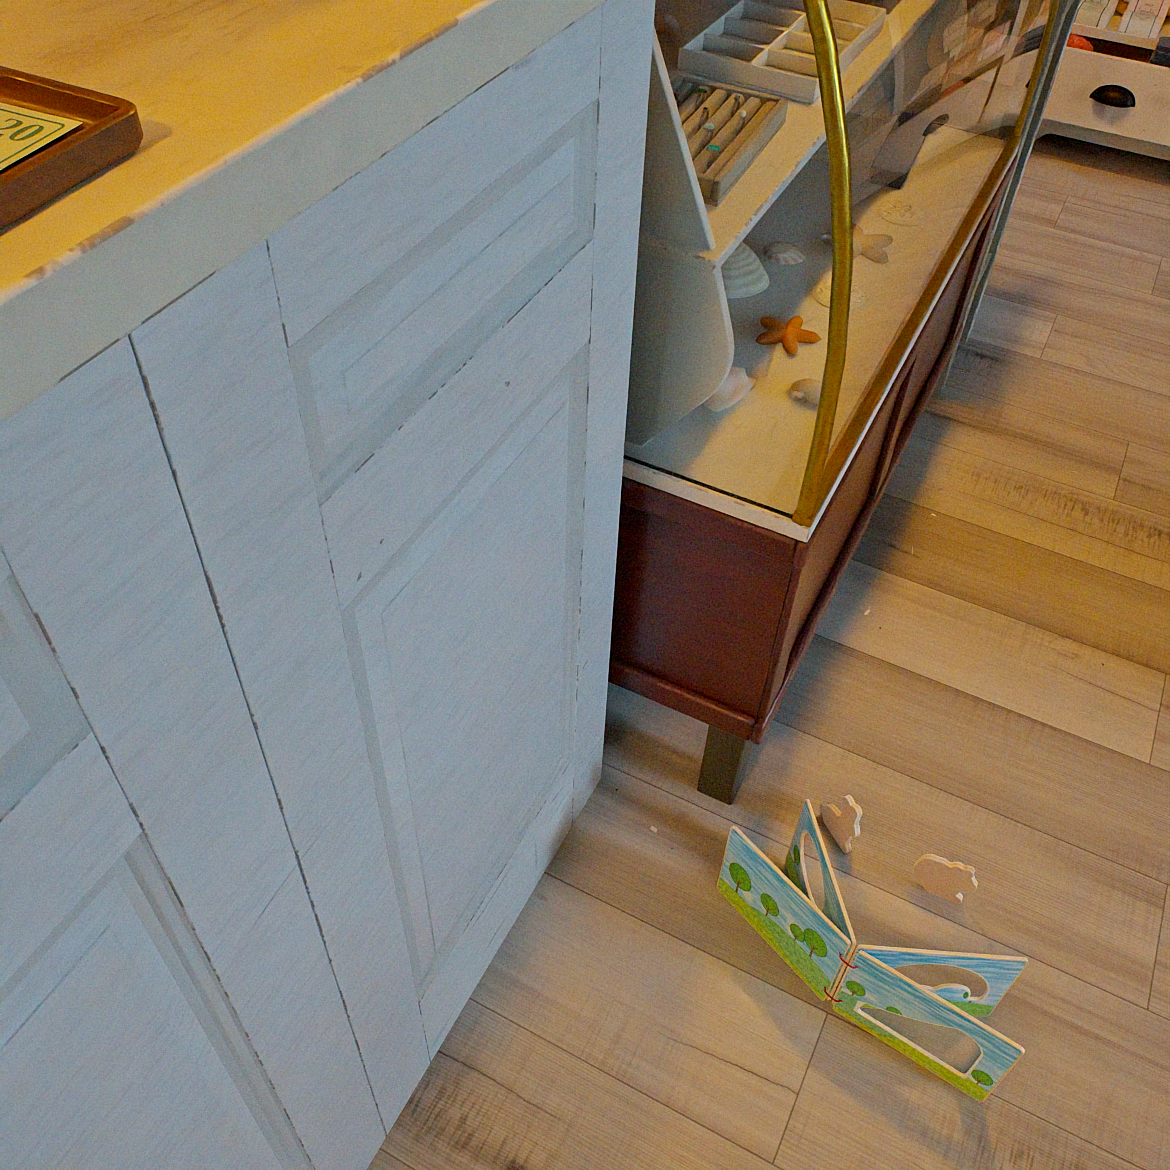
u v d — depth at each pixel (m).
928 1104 1.199
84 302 0.335
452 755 0.937
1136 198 2.643
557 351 0.831
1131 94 2.554
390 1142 1.157
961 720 1.558
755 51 1.217
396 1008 1.039
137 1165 0.690
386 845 0.873
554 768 1.274
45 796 0.490
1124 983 1.300
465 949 1.180
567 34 0.672
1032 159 2.769
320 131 0.405
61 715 0.487
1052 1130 1.185
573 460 0.965
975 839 1.427
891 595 1.721
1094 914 1.359
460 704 0.912
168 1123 0.708
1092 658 1.644
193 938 0.657
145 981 0.625
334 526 0.630
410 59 0.438
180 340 0.465
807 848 1.410
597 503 1.046
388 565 0.724
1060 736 1.544
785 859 1.399
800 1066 1.223
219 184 0.368
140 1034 0.637
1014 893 1.376
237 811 0.645
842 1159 1.159
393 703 0.795
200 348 0.477
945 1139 1.175
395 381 0.645
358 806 0.797
